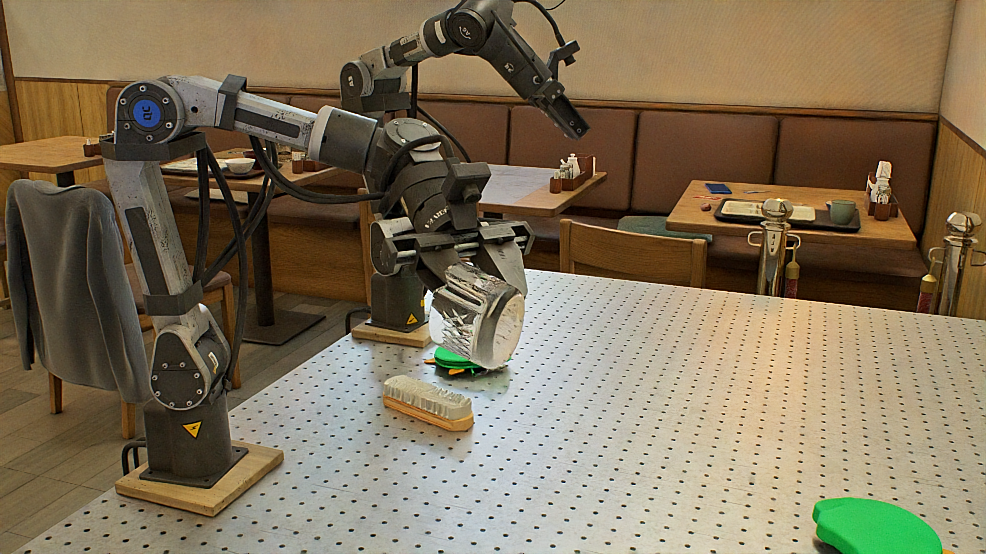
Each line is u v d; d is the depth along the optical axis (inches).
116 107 32.47
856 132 136.86
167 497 36.56
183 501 36.27
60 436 109.00
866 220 103.53
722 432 43.73
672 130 146.59
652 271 83.87
